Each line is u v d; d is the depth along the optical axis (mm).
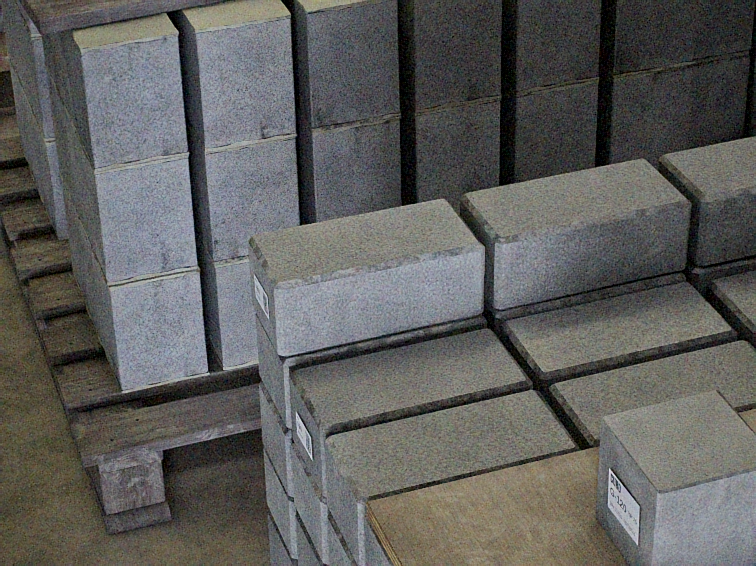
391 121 2831
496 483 1509
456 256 1698
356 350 1712
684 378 1655
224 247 2844
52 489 2945
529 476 1516
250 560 2788
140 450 2802
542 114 2918
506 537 1452
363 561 1555
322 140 2808
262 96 2732
